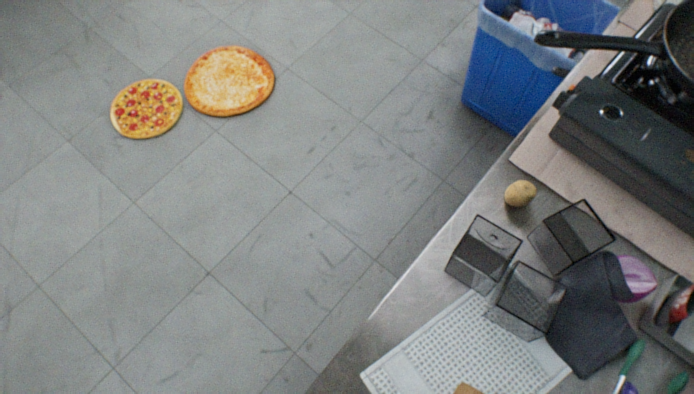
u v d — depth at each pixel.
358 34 2.062
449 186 1.760
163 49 2.022
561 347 0.704
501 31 1.472
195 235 1.676
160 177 1.770
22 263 1.630
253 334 1.536
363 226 1.693
